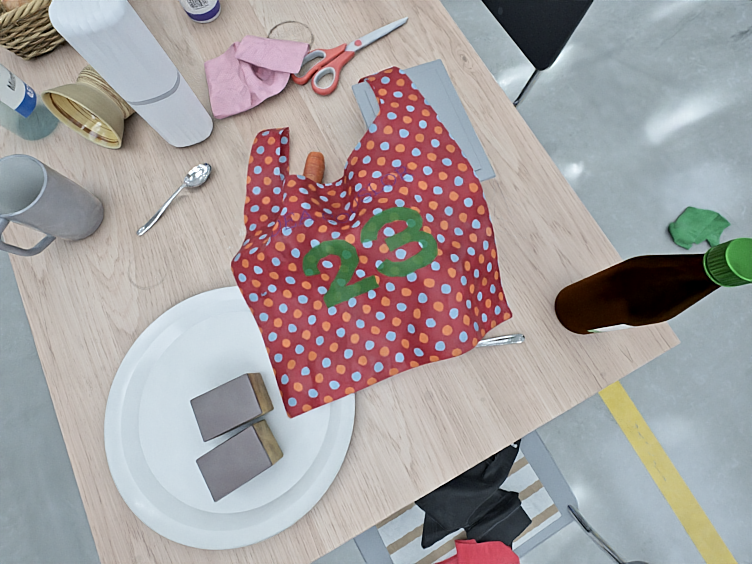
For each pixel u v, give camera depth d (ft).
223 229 1.666
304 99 1.827
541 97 4.666
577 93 4.681
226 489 1.268
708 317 4.010
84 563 3.460
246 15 1.949
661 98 4.664
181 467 1.419
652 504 3.580
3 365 3.885
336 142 1.771
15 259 1.632
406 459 1.441
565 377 1.515
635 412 3.778
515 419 1.476
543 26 2.282
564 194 1.707
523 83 4.715
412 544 2.200
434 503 2.168
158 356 1.512
